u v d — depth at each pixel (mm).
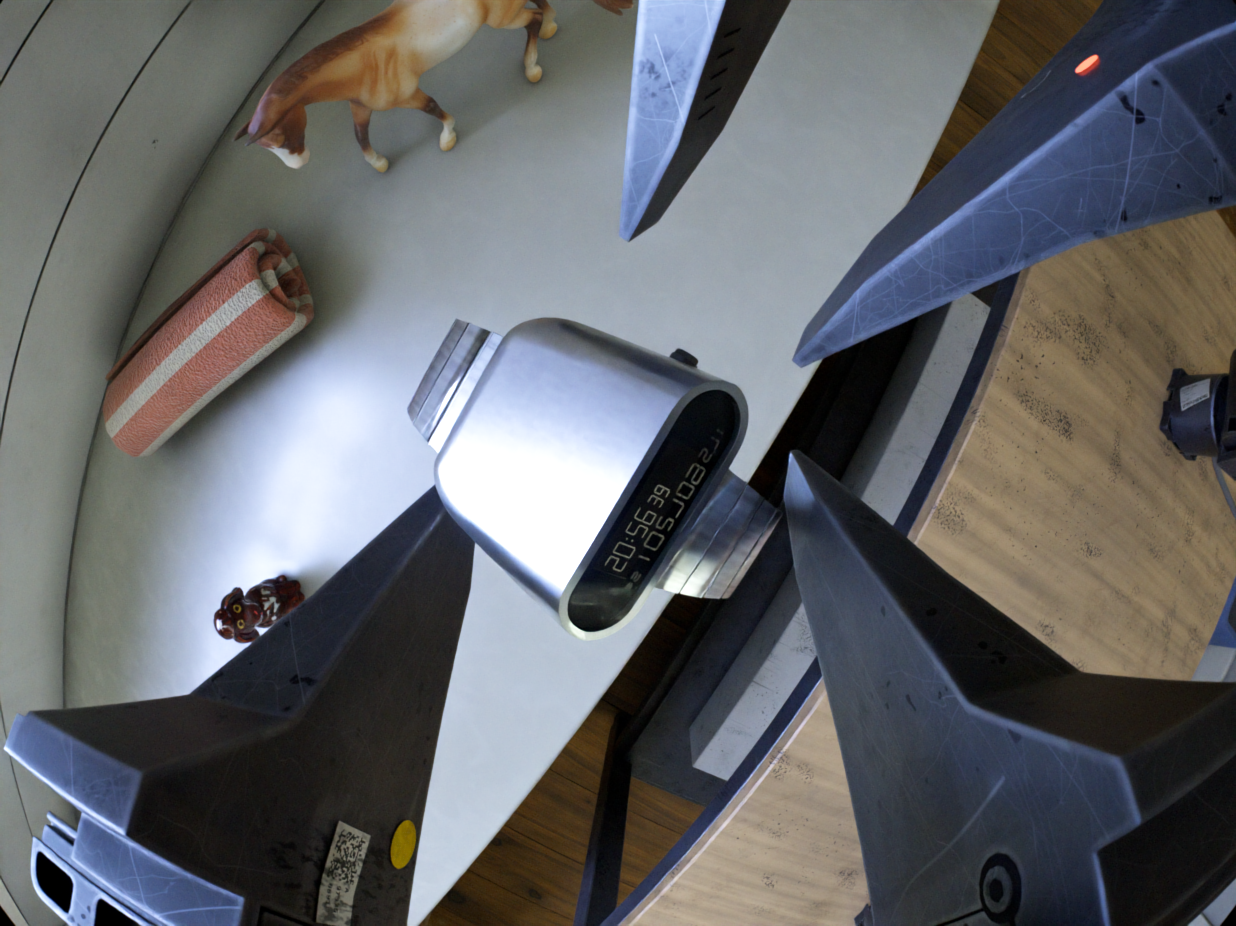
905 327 690
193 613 374
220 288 286
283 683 53
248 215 350
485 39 330
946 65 306
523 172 334
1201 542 290
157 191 319
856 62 312
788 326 329
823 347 65
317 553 360
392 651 69
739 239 327
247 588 367
